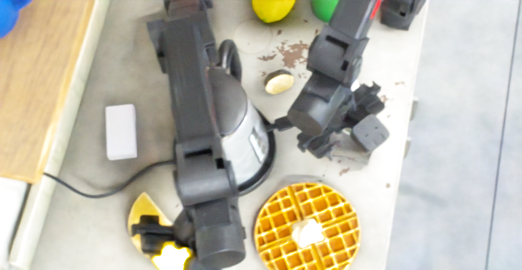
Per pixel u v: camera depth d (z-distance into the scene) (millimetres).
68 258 1466
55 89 1022
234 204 1136
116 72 1581
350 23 1212
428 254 2314
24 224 1431
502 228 2322
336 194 1446
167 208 1482
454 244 2318
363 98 1398
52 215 1496
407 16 1462
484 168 2383
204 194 1063
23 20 1058
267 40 1576
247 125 1319
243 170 1410
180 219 1179
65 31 1048
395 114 1505
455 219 2341
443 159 2402
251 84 1549
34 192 1449
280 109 1527
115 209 1489
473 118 2436
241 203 1473
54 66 1033
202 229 1092
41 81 1027
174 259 1266
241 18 1597
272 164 1473
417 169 2398
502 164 2383
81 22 1050
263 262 1423
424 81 2488
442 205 2357
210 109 1108
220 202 1102
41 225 1481
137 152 1522
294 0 1558
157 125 1537
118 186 1503
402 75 1529
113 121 1524
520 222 2323
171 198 1487
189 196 1062
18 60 1039
